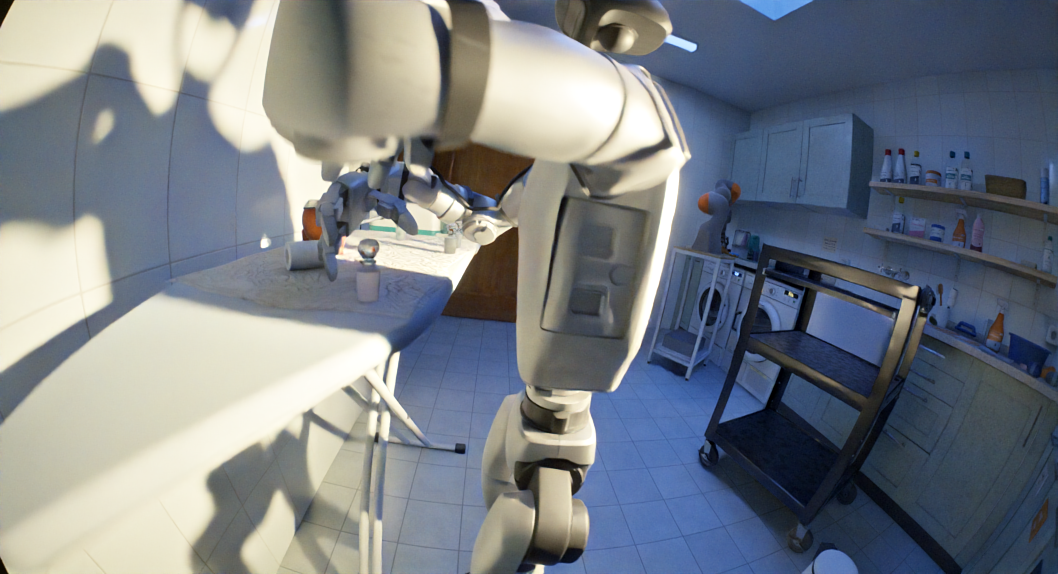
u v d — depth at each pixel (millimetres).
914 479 710
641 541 933
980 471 378
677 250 2241
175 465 87
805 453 1126
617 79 137
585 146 153
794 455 1120
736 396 2053
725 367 2412
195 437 105
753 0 1244
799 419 1651
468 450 1319
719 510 1062
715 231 2163
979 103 521
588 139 148
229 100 397
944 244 901
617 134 154
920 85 932
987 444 388
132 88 163
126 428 75
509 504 333
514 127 118
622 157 178
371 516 871
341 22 58
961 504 408
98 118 120
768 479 993
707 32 1715
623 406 1840
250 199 554
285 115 76
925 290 562
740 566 778
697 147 2931
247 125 478
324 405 1020
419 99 85
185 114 297
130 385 101
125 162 198
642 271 288
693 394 2049
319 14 55
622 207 275
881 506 856
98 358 97
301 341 232
